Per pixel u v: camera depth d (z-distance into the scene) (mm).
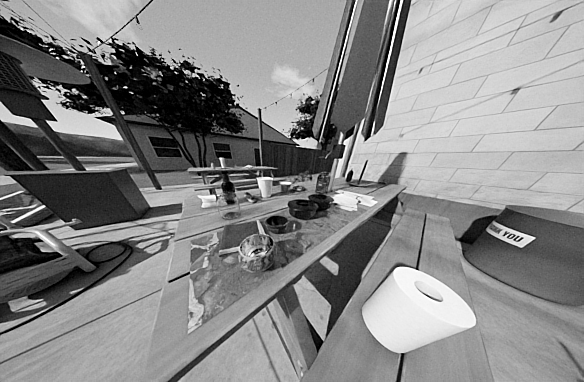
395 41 453
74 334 512
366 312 343
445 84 1095
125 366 439
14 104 881
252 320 574
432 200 1340
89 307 603
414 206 1472
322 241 336
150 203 1924
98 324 544
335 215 496
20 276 577
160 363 131
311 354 276
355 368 267
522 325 587
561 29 735
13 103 878
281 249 300
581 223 746
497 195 1040
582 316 630
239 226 372
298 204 447
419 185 1401
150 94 2676
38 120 966
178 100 2953
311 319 585
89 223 1227
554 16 740
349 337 314
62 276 698
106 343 491
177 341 147
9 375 414
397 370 268
